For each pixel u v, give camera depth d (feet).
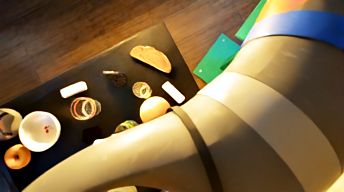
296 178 0.410
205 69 5.614
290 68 0.477
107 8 5.768
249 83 0.498
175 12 5.732
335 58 0.464
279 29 0.544
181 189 0.439
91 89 2.641
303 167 0.413
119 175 0.419
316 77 0.452
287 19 0.543
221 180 0.408
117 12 5.759
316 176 0.423
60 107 2.638
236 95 0.490
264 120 0.434
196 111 0.516
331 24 0.481
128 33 5.730
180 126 0.487
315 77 0.453
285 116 0.431
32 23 5.786
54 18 5.781
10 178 2.599
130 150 0.459
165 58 2.597
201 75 5.609
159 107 2.397
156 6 5.748
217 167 0.413
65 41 5.750
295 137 0.417
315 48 0.477
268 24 0.588
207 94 0.555
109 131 2.616
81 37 5.747
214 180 0.394
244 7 5.706
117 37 5.730
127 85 2.635
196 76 5.651
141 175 0.421
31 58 5.746
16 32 5.783
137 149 0.457
